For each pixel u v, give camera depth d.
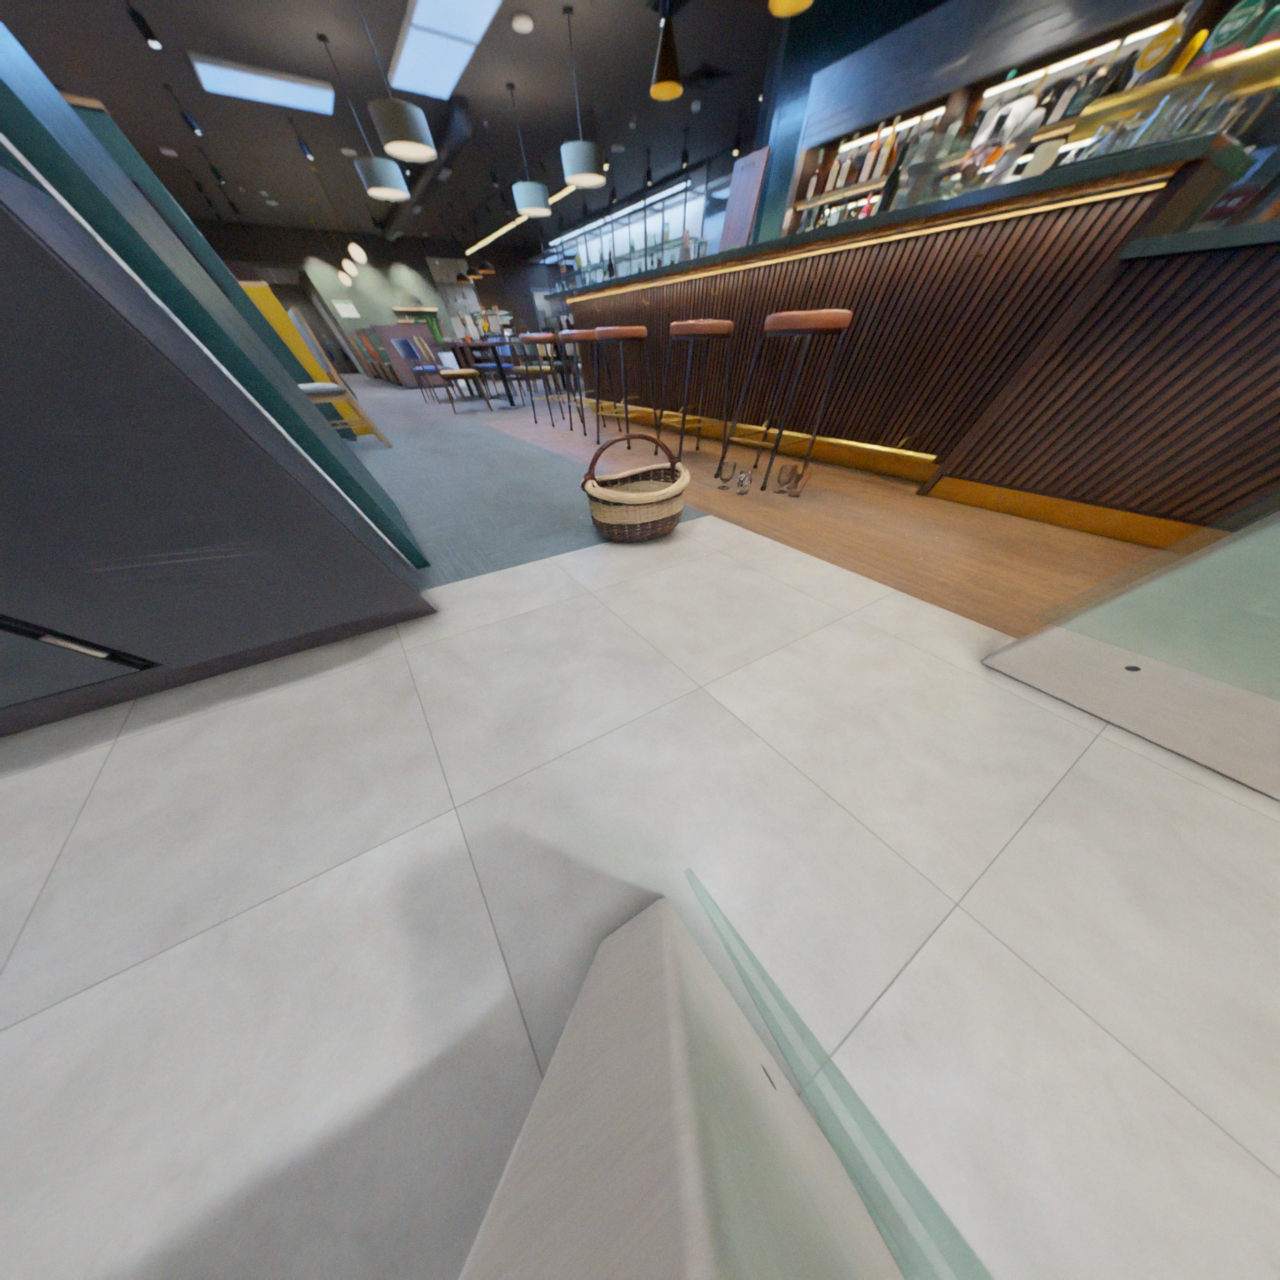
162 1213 0.305
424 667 0.823
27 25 2.653
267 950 0.438
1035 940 0.432
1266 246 0.809
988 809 0.552
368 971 0.422
